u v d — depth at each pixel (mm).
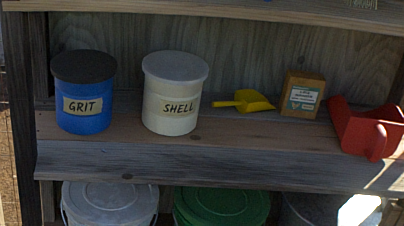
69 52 1131
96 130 1144
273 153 1086
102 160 1084
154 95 1087
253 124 1167
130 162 1076
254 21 1127
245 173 1040
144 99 1132
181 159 1078
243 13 774
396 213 1473
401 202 1465
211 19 1139
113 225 1226
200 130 1154
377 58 1138
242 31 1149
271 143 1113
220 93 1267
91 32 1200
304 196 1237
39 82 1242
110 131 1160
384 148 1044
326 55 1158
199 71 1057
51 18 1185
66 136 1151
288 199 1243
